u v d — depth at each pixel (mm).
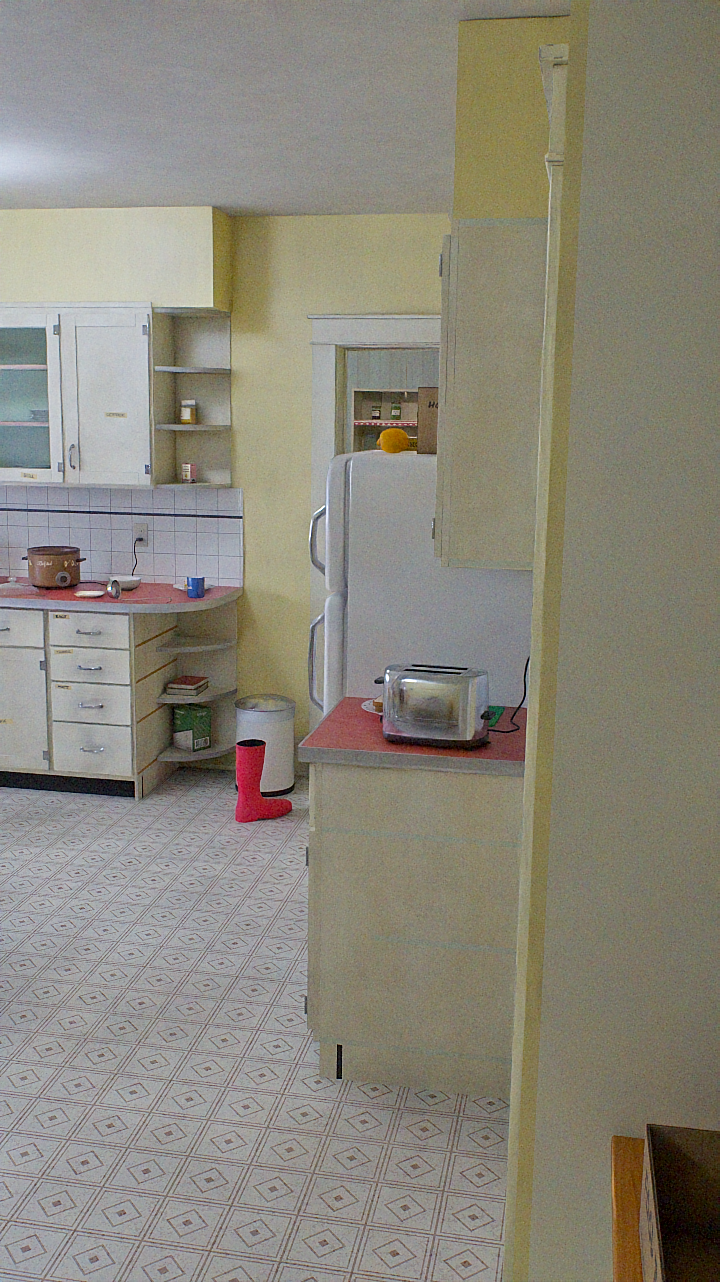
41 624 5336
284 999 3639
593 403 1363
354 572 3546
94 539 5873
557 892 1476
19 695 5430
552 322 1473
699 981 1462
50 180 4662
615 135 1308
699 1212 1319
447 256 2785
